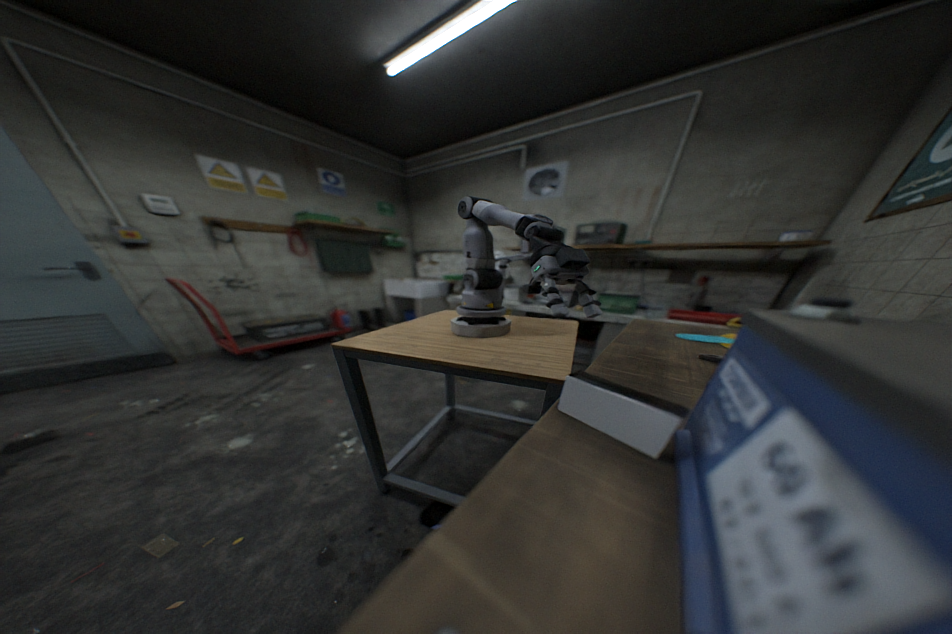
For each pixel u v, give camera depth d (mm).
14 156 1120
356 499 776
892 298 763
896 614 54
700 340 568
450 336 583
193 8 1096
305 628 501
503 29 1158
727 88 1317
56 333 1361
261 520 707
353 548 643
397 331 615
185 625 501
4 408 1191
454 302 2320
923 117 979
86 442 986
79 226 1373
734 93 1311
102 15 1138
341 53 1313
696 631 106
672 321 1422
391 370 1719
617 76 1424
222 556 619
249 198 1842
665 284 1807
